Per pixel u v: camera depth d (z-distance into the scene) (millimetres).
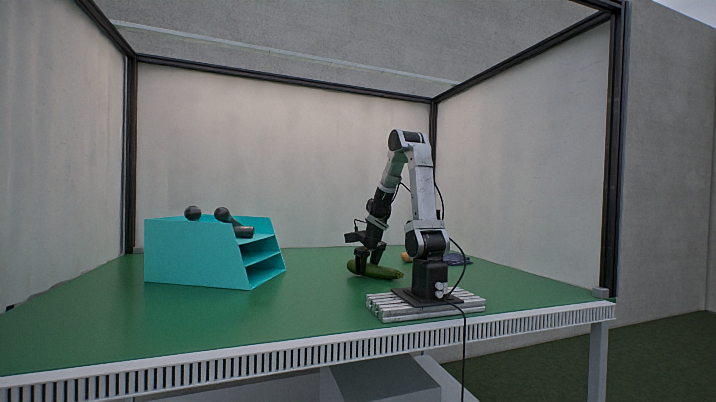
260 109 1502
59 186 878
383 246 1068
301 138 1568
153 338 568
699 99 3231
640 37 2836
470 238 1492
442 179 1721
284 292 854
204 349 536
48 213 818
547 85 1122
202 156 1418
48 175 815
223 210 937
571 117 1043
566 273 1051
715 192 3332
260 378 1690
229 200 1468
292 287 902
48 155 813
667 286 3110
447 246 740
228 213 948
